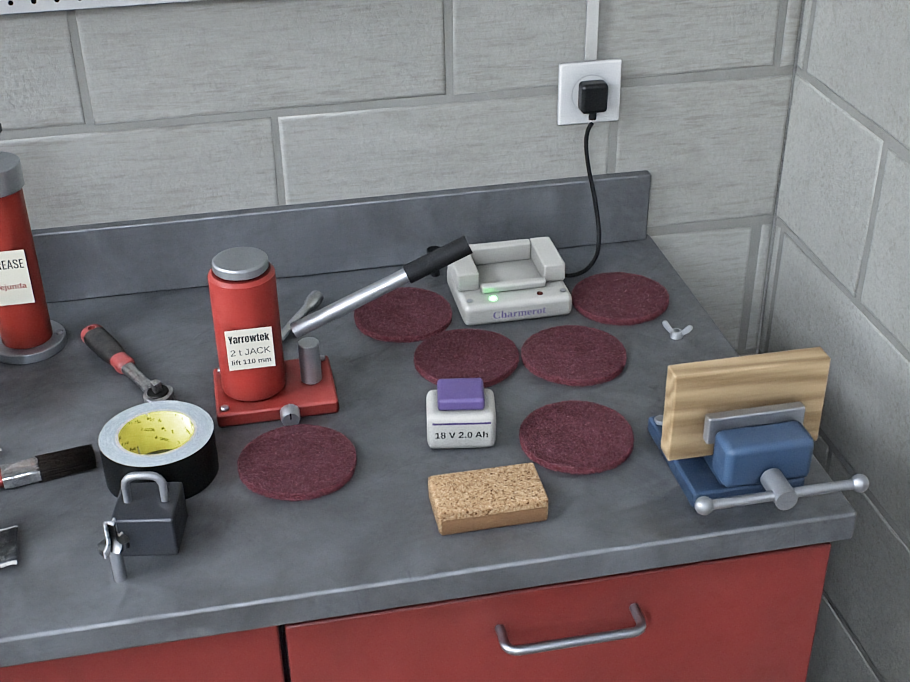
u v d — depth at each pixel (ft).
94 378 4.855
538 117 5.451
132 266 5.350
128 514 3.918
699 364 4.007
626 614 4.205
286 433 4.481
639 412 4.614
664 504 4.159
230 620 3.805
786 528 4.080
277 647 3.966
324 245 5.481
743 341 6.307
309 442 4.432
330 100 5.219
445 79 5.280
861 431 5.357
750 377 4.002
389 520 4.107
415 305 5.251
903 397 4.979
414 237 5.550
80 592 3.835
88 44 4.903
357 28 5.087
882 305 5.063
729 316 6.204
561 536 4.028
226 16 4.956
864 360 5.257
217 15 4.947
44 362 4.958
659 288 5.350
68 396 4.751
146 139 5.147
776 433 3.962
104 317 5.253
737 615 4.317
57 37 4.869
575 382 4.757
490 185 5.545
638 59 5.404
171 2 4.808
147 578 3.884
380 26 5.102
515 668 4.231
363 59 5.158
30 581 3.879
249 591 3.829
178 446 4.443
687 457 4.121
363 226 5.472
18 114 4.992
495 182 5.570
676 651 4.348
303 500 4.195
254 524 4.098
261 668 3.998
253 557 3.961
